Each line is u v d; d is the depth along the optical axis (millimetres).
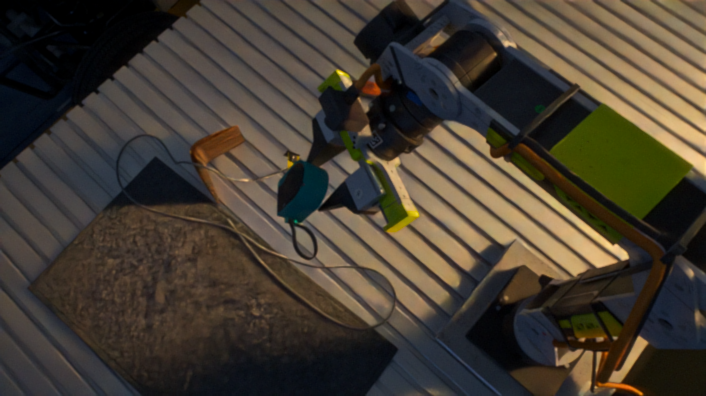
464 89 396
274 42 954
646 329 419
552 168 351
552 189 379
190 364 763
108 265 810
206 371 760
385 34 463
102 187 864
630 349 347
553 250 816
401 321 784
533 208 838
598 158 359
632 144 360
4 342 779
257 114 895
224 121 895
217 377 757
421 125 490
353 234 839
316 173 547
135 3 1631
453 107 410
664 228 337
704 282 318
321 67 923
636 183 348
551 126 377
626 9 956
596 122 371
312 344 770
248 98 904
